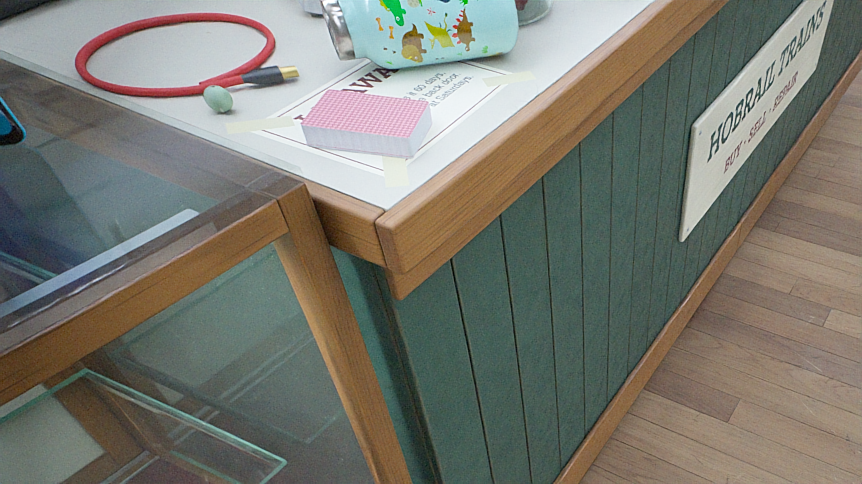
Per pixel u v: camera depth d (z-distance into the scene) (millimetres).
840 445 1570
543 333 988
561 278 976
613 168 1002
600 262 1083
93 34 715
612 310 1210
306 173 585
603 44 768
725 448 1555
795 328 1825
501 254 808
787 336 1804
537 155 694
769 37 1462
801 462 1535
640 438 1567
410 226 560
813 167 2348
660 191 1211
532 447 1108
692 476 1501
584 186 939
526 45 760
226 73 671
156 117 627
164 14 754
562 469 1279
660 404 1637
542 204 853
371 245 568
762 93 1523
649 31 823
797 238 2088
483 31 692
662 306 1479
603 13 819
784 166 2024
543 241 889
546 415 1112
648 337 1469
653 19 822
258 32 744
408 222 556
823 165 2358
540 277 917
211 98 625
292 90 673
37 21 722
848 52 2305
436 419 812
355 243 577
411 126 605
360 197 566
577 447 1311
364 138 598
